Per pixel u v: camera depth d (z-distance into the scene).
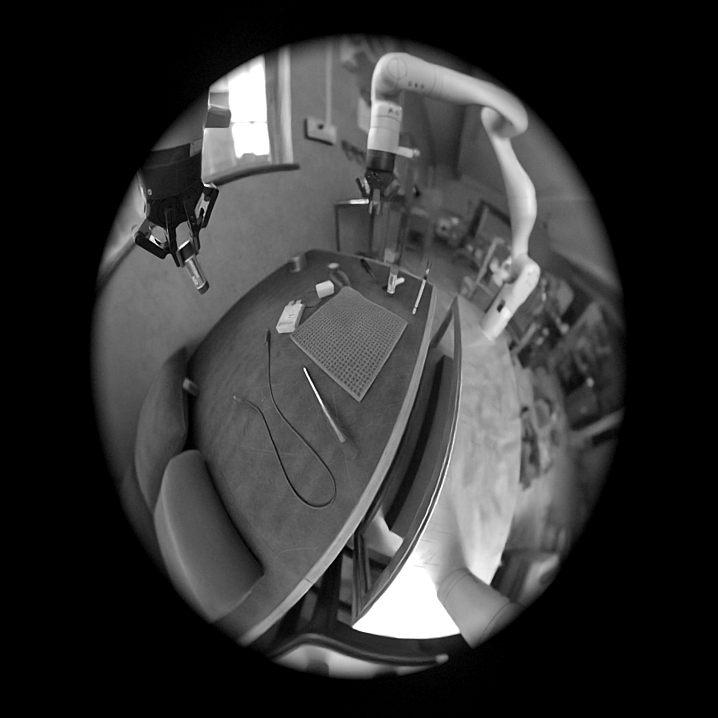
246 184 0.185
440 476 0.182
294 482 0.156
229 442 0.164
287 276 0.504
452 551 0.073
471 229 3.054
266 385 0.242
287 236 0.527
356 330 0.317
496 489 0.118
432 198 2.049
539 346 0.682
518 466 0.121
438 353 0.760
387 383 0.257
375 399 0.240
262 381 0.246
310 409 0.225
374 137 0.089
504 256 2.737
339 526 0.123
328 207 0.632
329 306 0.367
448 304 1.342
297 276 0.495
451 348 0.980
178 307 0.161
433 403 0.533
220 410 0.194
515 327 0.615
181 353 0.187
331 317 0.340
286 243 0.547
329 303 0.373
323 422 0.215
